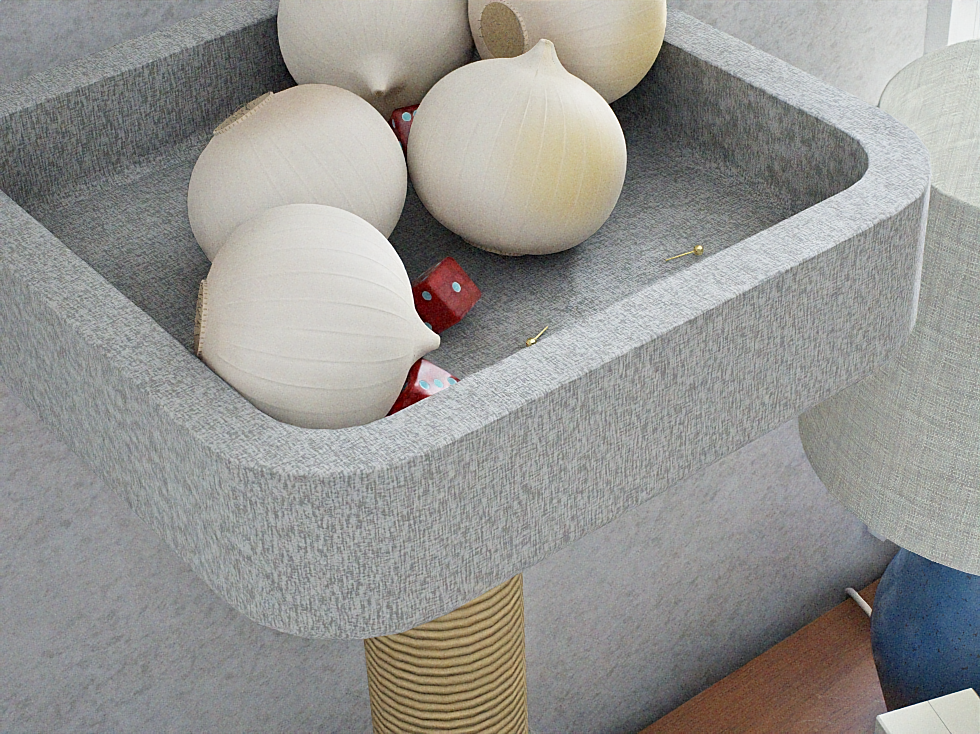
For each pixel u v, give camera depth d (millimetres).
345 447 580
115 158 791
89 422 659
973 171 1174
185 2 860
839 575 1444
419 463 578
